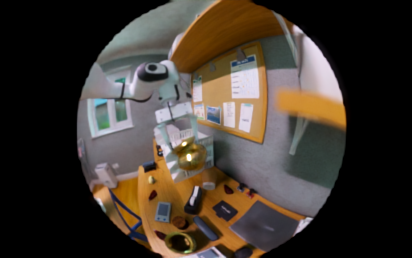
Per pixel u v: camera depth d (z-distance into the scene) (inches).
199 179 20.79
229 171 22.34
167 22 14.07
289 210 7.63
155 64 6.90
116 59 18.61
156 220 7.63
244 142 16.84
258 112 12.75
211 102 21.93
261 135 12.88
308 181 6.11
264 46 7.94
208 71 20.00
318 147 5.40
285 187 9.78
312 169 5.92
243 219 8.90
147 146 50.46
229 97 16.94
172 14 9.61
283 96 2.68
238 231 6.73
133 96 8.59
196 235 6.68
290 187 8.91
